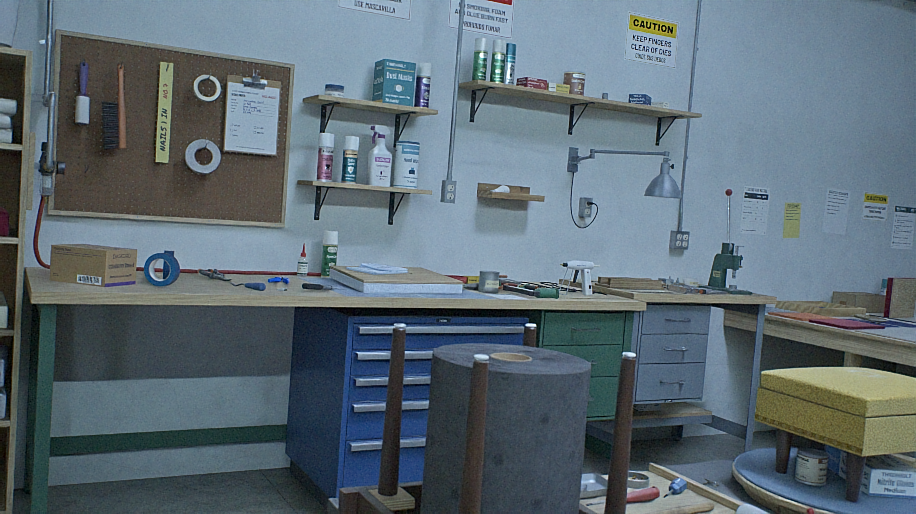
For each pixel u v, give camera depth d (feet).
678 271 16.160
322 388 11.446
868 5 17.844
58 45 10.969
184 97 11.735
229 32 12.005
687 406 15.811
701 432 16.805
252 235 12.413
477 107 13.692
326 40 12.650
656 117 15.585
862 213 18.339
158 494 11.461
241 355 12.501
